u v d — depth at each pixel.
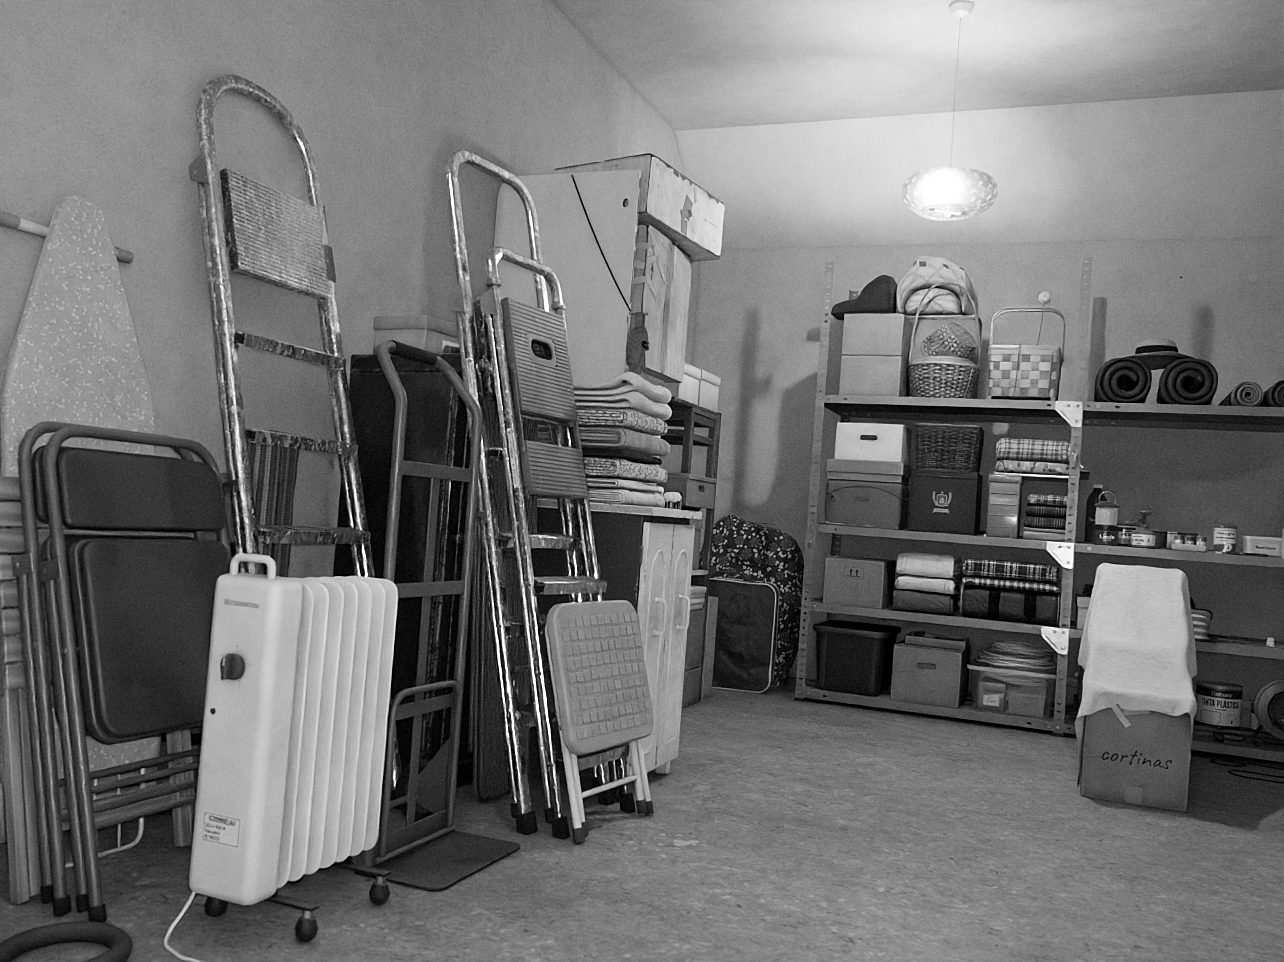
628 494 3.038
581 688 2.579
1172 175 4.887
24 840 1.934
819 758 3.663
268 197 2.674
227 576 1.827
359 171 3.179
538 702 2.607
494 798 2.850
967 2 3.954
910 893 2.341
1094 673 3.476
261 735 1.776
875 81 4.726
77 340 2.209
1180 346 5.052
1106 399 4.494
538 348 2.991
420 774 2.539
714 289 5.933
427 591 2.373
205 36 2.607
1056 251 5.283
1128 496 5.095
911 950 2.018
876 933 2.090
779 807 2.979
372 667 2.056
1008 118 4.938
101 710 1.916
